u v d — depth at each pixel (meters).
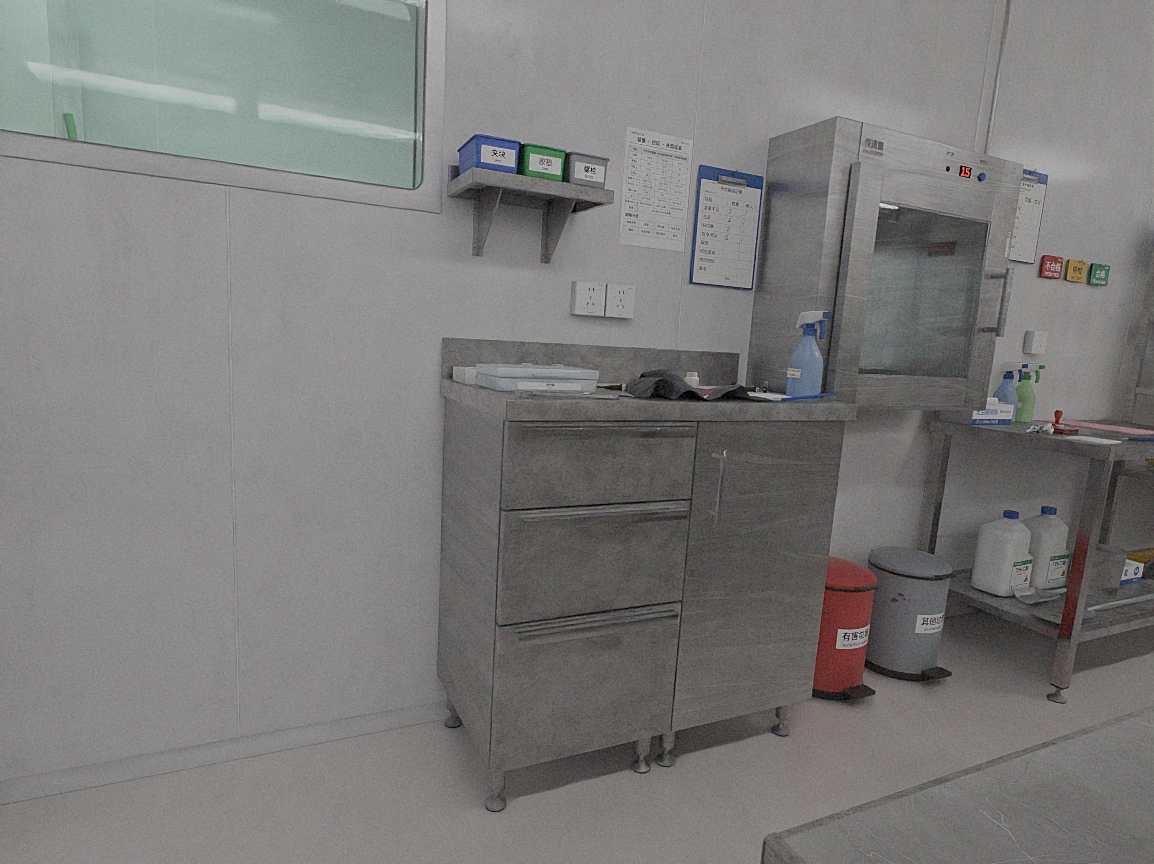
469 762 1.639
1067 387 2.820
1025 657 2.404
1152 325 3.015
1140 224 2.846
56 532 1.400
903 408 2.048
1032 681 2.227
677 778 1.625
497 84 1.625
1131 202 2.793
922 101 2.212
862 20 2.054
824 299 1.842
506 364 1.729
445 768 1.611
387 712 1.775
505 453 1.305
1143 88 2.699
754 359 2.058
